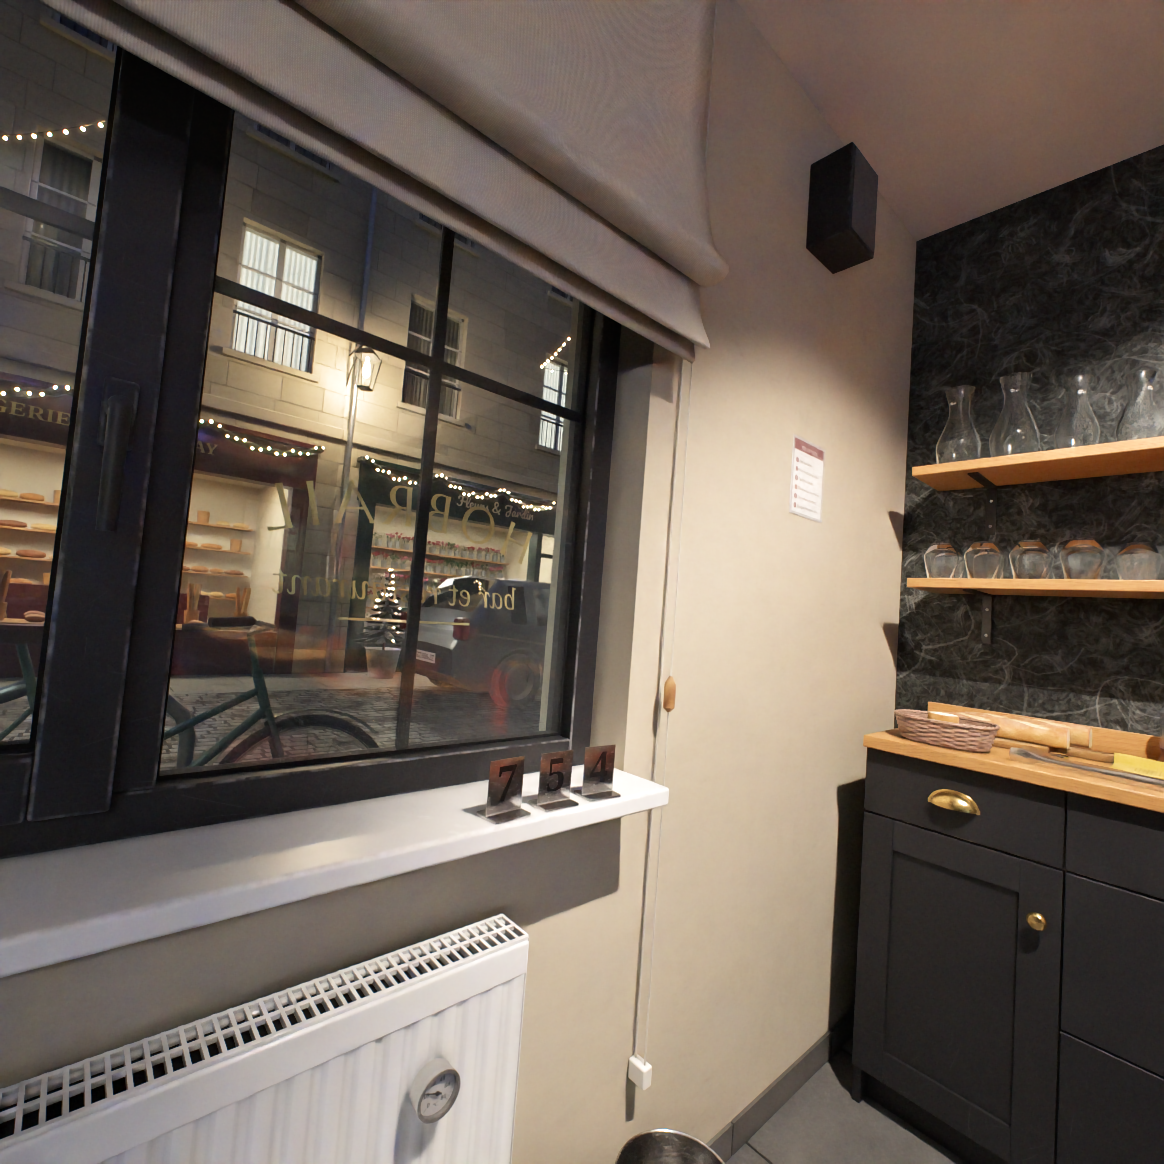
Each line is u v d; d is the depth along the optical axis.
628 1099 1.038
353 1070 0.614
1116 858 1.101
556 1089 0.926
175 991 0.588
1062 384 1.602
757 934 1.319
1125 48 1.261
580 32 0.871
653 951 1.080
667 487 1.092
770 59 1.316
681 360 1.116
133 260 0.586
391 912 0.740
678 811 1.124
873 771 1.441
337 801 0.747
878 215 1.722
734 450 1.238
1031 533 1.623
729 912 1.244
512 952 0.743
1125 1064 1.067
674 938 1.120
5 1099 0.478
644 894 1.061
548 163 0.779
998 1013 1.219
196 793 0.645
